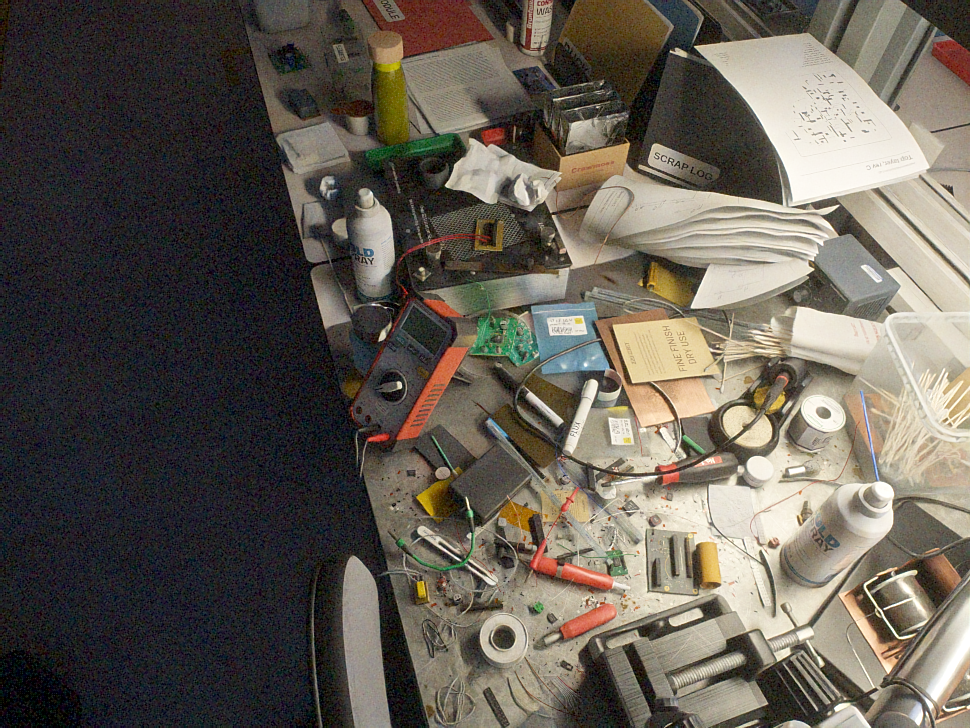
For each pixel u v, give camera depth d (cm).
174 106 277.3
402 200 113.0
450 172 117.4
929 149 118.1
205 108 276.9
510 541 87.1
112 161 256.5
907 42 111.5
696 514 91.0
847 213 248.9
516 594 84.3
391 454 95.2
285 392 198.5
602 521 90.2
